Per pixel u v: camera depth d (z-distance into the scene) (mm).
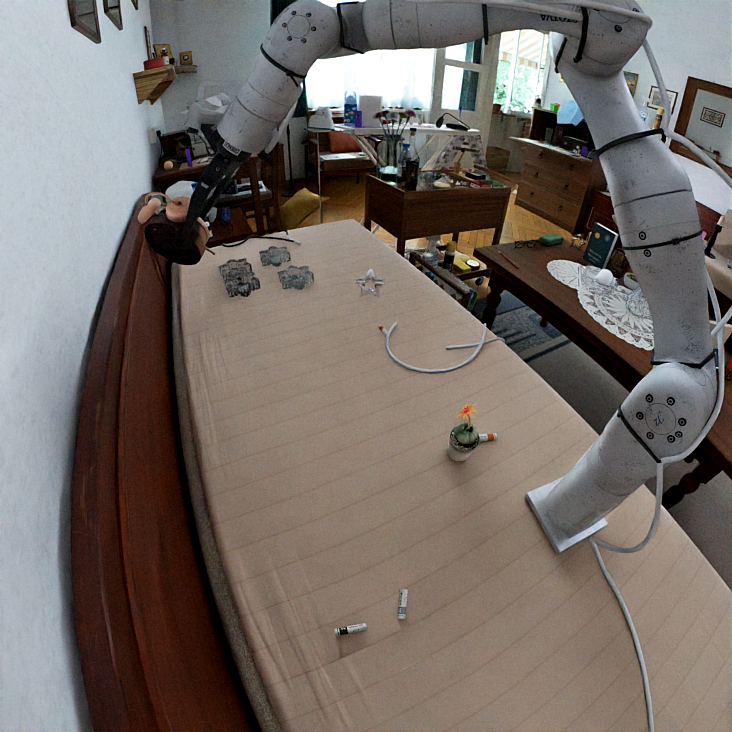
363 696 319
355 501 532
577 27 195
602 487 377
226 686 312
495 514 513
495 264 1230
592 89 261
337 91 2976
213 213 1410
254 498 526
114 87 743
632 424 320
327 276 1042
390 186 1441
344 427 639
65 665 147
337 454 596
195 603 376
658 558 421
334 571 448
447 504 529
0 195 225
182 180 1428
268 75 301
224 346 796
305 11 235
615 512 496
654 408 287
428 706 308
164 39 2032
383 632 385
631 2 165
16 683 97
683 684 259
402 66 3199
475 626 387
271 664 344
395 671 345
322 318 883
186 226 467
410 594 425
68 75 387
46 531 210
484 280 2072
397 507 526
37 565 178
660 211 235
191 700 222
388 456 596
